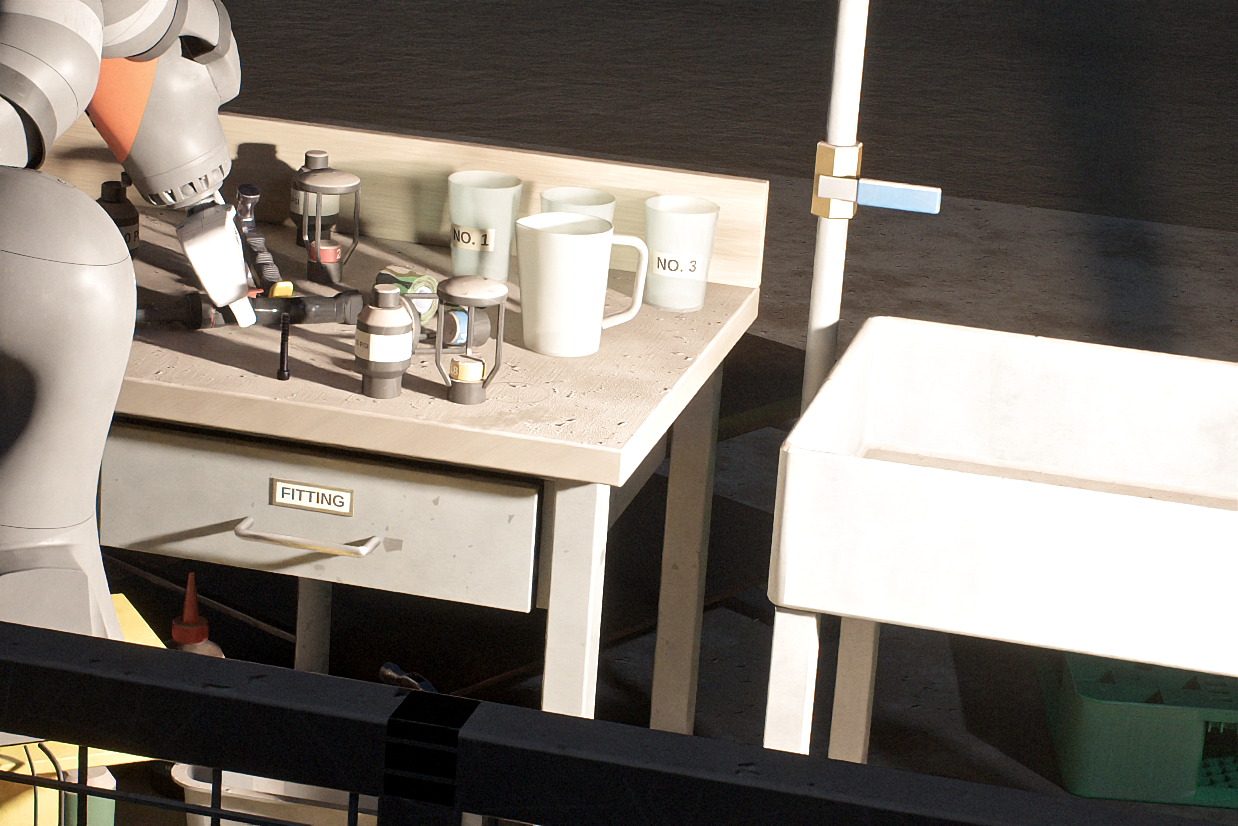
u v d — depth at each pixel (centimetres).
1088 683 439.6
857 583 294.4
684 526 349.8
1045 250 729.1
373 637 434.6
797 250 713.6
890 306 674.1
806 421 301.3
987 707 467.3
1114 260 724.7
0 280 243.4
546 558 300.8
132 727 124.7
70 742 125.6
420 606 446.8
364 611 443.5
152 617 436.0
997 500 288.7
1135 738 435.5
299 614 390.8
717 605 499.4
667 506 349.6
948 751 450.9
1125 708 434.2
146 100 301.8
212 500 305.8
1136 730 435.2
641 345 321.2
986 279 700.8
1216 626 286.9
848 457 291.4
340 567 304.5
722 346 329.3
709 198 343.1
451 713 122.7
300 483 302.8
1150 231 753.4
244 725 123.4
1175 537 285.5
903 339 337.6
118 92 301.4
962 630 293.2
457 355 313.5
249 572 454.9
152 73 301.1
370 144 351.1
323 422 295.6
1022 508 288.3
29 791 261.8
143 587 446.5
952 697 470.0
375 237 354.3
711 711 458.8
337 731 122.4
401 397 299.3
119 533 309.4
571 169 346.1
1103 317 677.4
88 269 246.2
